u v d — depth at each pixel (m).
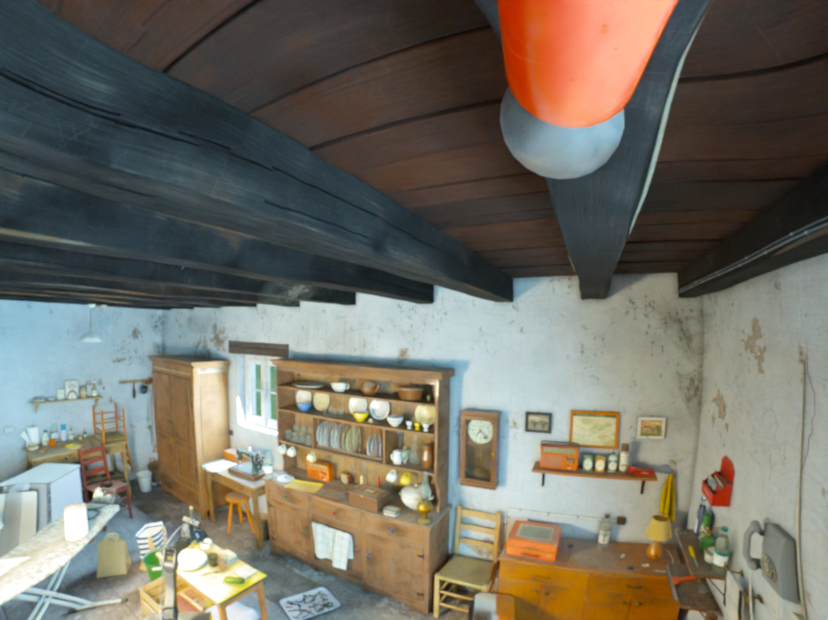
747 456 1.375
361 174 0.973
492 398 2.907
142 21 0.359
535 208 1.215
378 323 3.398
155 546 2.705
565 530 2.577
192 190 0.550
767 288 1.263
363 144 0.786
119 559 2.499
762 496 1.181
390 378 3.017
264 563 3.118
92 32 0.366
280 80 0.548
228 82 0.535
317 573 3.072
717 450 1.801
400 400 2.994
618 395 2.496
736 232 1.243
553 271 2.503
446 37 0.466
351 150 0.813
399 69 0.540
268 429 4.100
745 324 1.514
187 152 0.534
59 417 3.577
